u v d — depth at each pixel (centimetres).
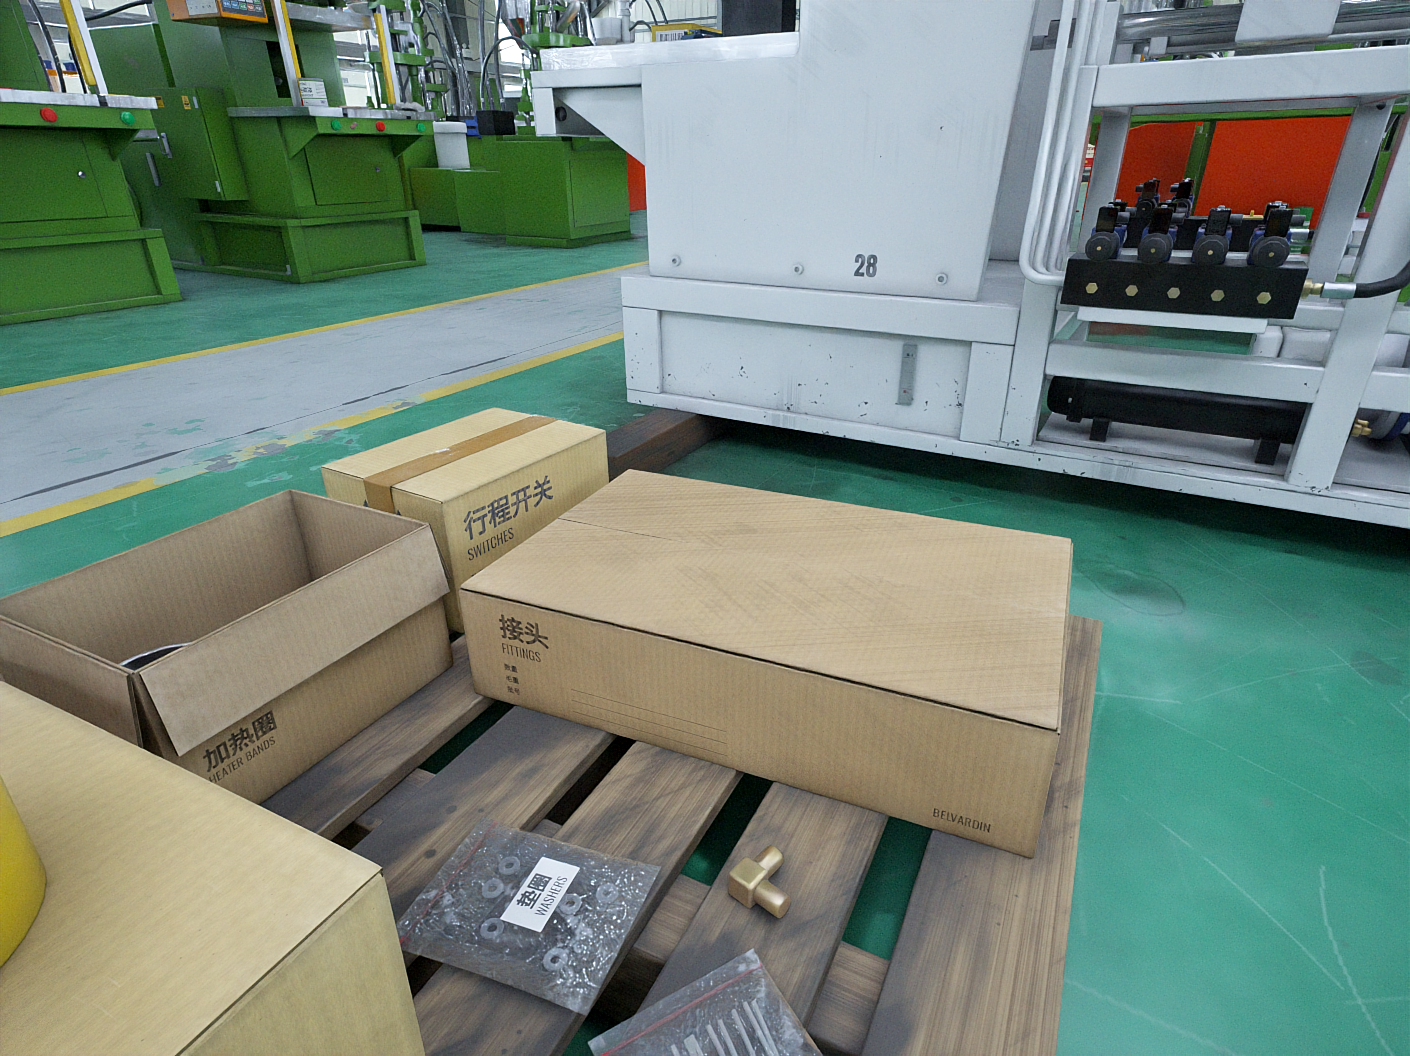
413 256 502.9
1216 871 84.4
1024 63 142.6
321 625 75.3
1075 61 133.0
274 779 75.2
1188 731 104.1
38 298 347.9
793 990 57.9
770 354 183.6
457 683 90.8
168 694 64.2
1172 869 84.6
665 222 186.1
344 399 241.6
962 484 179.3
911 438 172.6
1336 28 144.4
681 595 80.7
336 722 80.3
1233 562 145.5
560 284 440.3
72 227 351.0
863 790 72.4
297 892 29.7
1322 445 137.8
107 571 79.5
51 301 351.8
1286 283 123.6
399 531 88.6
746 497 103.4
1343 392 133.8
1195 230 199.4
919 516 97.8
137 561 81.7
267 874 30.4
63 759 36.3
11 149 328.9
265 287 429.6
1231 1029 69.8
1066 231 144.3
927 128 152.2
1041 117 198.0
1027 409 158.7
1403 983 73.8
